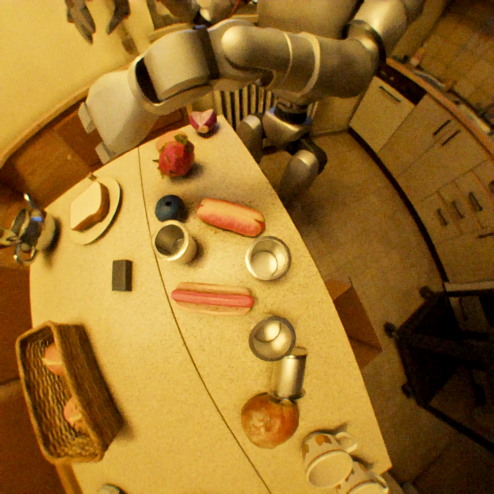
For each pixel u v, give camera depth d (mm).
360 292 931
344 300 750
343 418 176
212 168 350
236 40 72
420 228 1030
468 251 599
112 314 256
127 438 164
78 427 130
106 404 173
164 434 176
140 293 270
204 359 232
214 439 175
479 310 517
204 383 222
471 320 575
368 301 906
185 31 60
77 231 305
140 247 298
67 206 346
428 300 847
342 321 849
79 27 99
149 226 318
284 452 160
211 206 277
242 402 204
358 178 1220
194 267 283
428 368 535
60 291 268
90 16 85
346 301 734
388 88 736
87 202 294
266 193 325
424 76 501
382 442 140
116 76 86
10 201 440
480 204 469
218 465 152
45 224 263
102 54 332
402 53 586
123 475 126
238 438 176
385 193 1170
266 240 226
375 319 861
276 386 179
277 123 391
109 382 208
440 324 619
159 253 222
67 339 184
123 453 149
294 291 265
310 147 406
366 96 950
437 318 636
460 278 677
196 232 304
